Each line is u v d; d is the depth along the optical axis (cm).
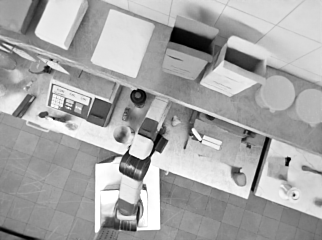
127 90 128.9
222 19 64.2
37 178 204.7
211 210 216.0
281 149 133.9
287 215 222.1
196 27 56.6
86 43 74.9
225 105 77.2
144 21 76.1
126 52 74.5
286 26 57.7
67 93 116.9
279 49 68.5
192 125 130.4
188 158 128.5
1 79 123.3
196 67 64.1
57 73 114.3
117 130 111.9
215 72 62.3
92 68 74.4
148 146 77.9
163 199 213.0
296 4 49.9
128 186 83.2
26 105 120.0
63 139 209.9
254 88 78.7
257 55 59.0
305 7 49.9
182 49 51.6
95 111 116.4
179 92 76.2
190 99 76.3
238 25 64.2
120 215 92.3
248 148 132.1
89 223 205.2
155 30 77.4
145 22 76.1
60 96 117.7
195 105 76.3
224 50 57.5
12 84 123.6
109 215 115.1
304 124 79.1
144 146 77.9
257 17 58.3
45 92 124.8
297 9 51.2
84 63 74.2
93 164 210.2
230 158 124.0
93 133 125.1
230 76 61.0
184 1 62.3
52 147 208.3
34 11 74.3
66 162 208.2
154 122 80.3
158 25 77.7
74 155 209.5
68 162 208.4
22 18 70.6
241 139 125.6
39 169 205.6
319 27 54.1
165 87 75.9
